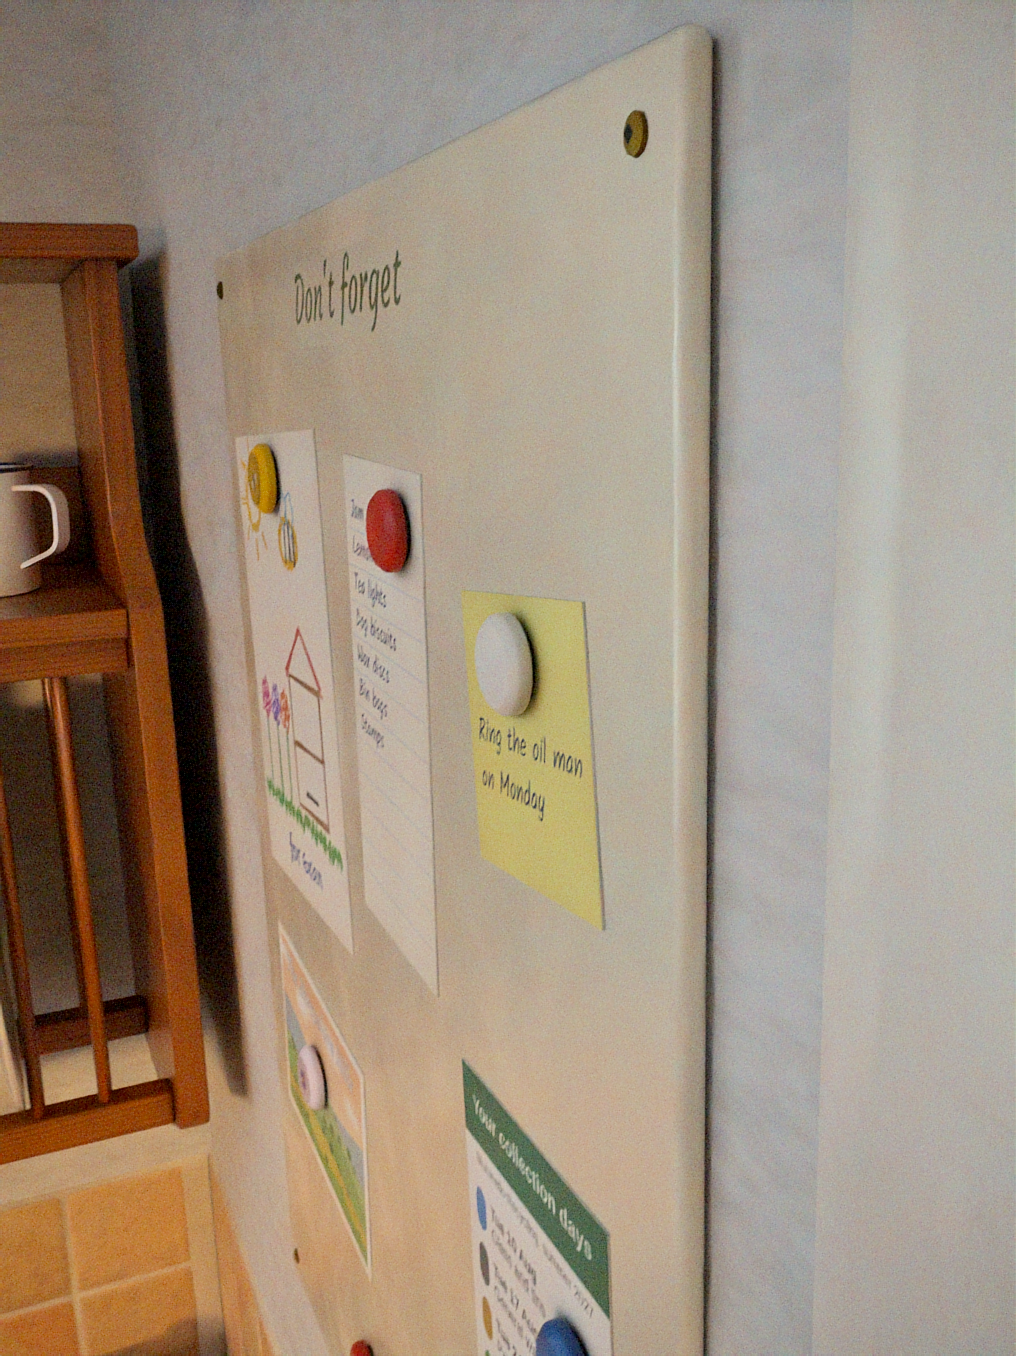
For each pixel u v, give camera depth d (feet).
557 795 1.008
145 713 2.535
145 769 2.561
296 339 1.596
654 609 0.834
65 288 2.908
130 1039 3.507
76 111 2.990
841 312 0.669
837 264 0.667
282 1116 2.362
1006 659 0.557
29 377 3.069
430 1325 1.567
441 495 1.181
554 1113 1.103
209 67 1.997
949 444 0.573
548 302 0.925
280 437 1.727
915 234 0.583
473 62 1.067
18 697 3.211
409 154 1.231
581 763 0.960
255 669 2.094
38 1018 3.153
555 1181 1.112
